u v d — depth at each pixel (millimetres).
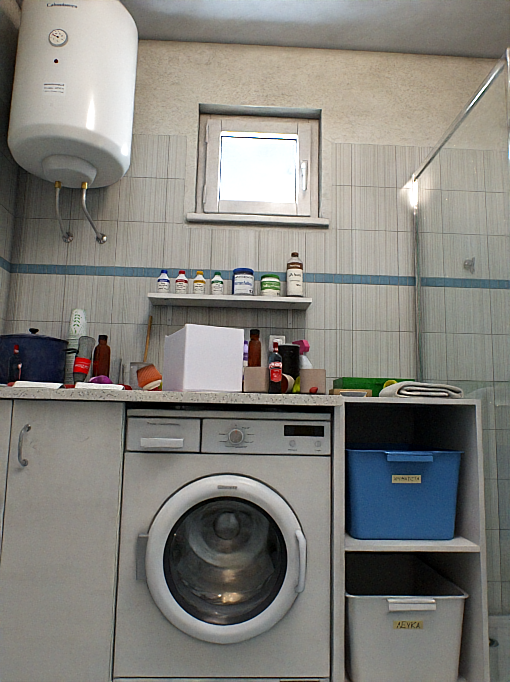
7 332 2062
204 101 2241
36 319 2075
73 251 2120
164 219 2156
